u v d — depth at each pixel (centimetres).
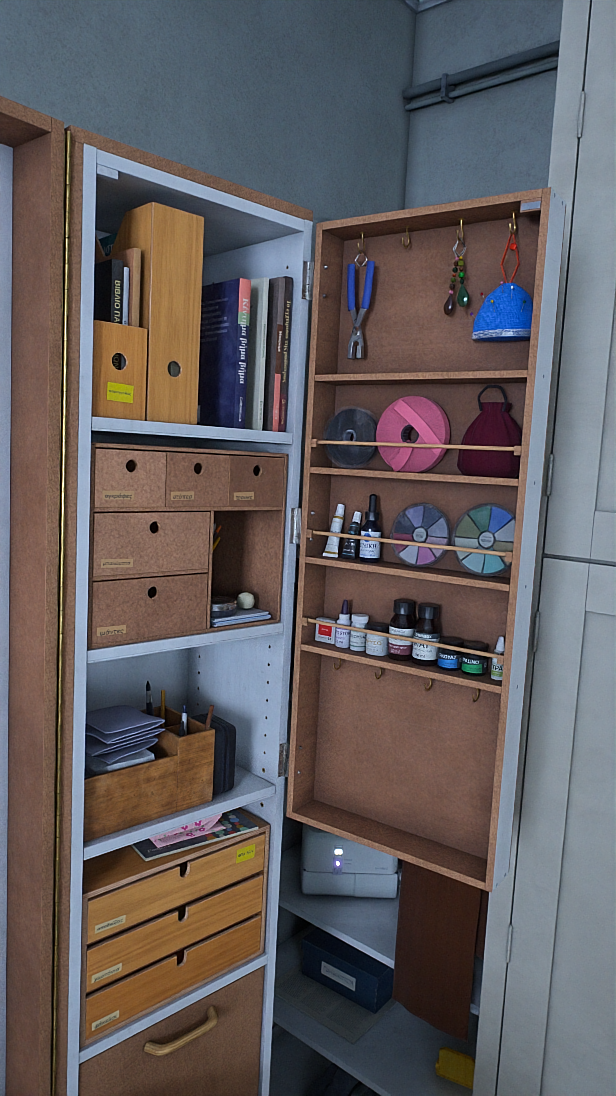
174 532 114.6
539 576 141.7
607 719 135.8
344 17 202.6
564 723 140.1
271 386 125.8
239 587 138.1
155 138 162.3
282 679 132.1
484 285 115.9
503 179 211.5
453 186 221.4
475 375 110.5
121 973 117.4
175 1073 126.9
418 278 121.8
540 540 141.2
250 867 133.4
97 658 107.5
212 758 125.8
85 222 98.8
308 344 206.3
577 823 140.3
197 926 126.7
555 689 140.8
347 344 129.9
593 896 139.1
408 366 123.8
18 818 108.4
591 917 139.5
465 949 157.8
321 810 135.6
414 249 121.9
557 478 138.5
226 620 124.5
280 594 130.6
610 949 137.6
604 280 131.3
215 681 146.2
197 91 169.2
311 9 193.0
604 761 136.5
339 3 200.5
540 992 145.9
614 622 134.1
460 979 158.8
